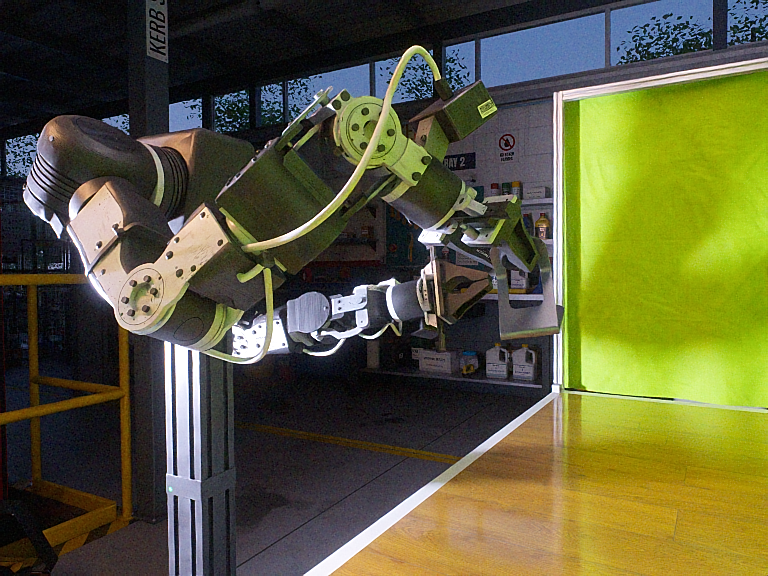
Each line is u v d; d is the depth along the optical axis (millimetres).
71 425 3998
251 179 437
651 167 1182
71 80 6913
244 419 4123
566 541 556
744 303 1099
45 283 2156
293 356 5368
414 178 454
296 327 852
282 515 2488
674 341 1177
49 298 7700
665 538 560
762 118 1080
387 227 5330
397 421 4033
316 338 860
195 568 726
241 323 893
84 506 2562
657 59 4253
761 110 1081
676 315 1173
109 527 2383
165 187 633
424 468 3067
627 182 1202
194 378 708
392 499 2653
